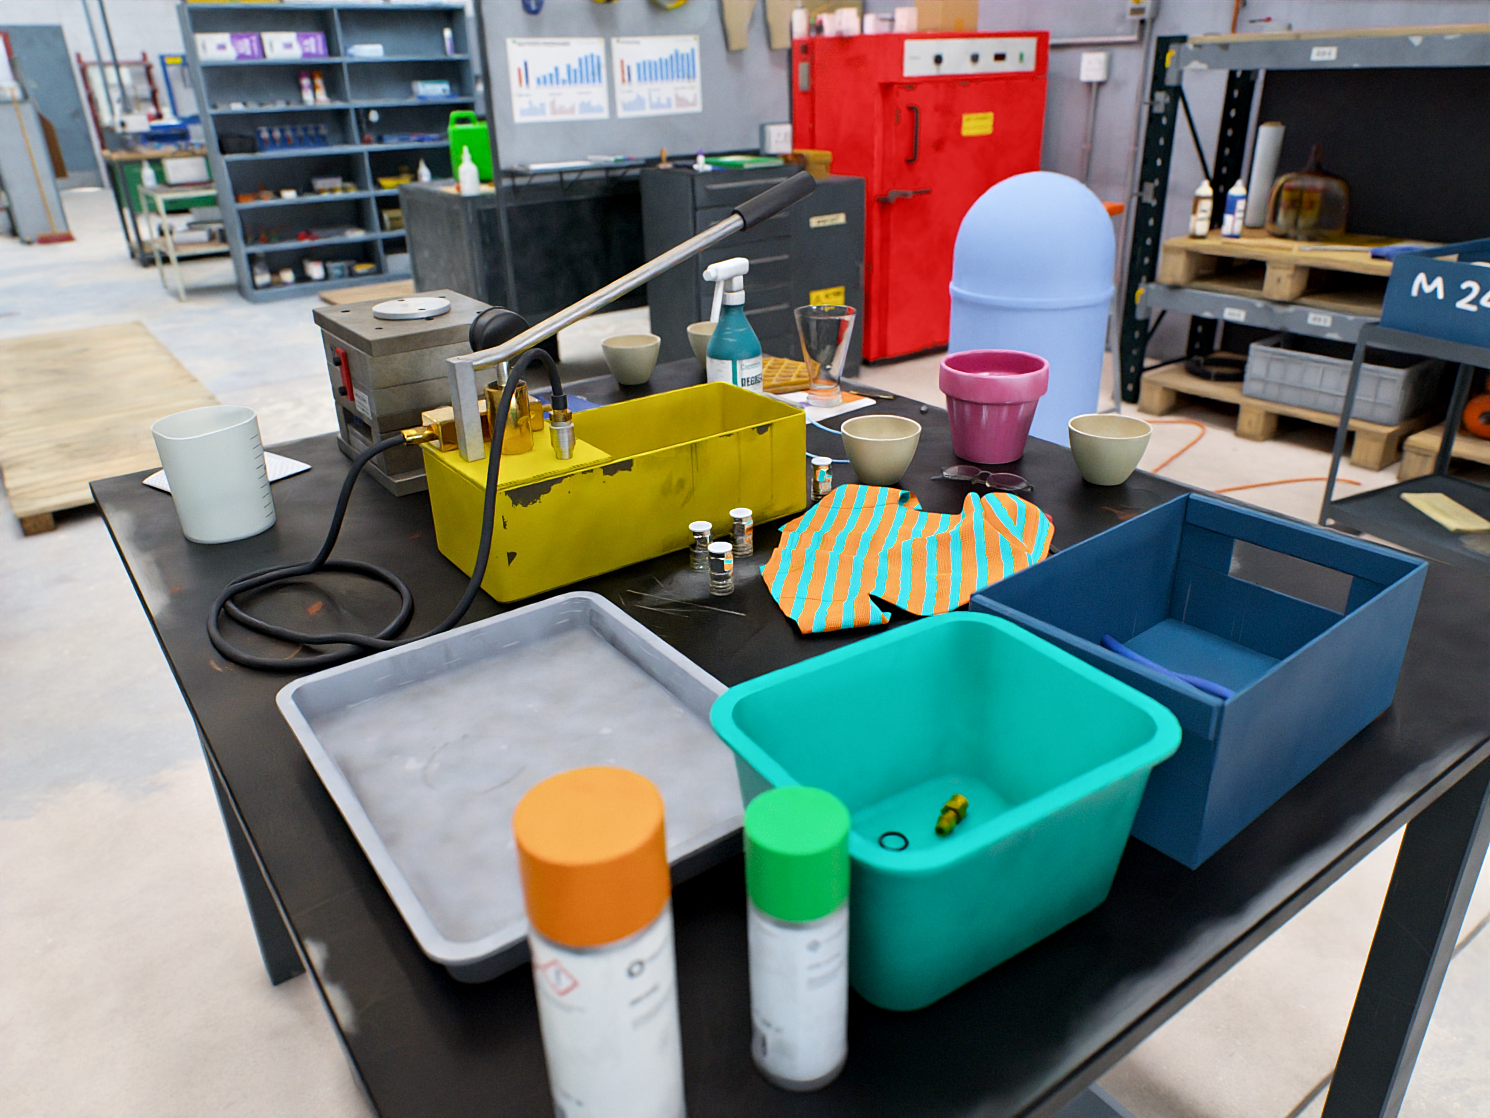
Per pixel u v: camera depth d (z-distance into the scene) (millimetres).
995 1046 580
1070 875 626
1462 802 1053
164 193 6952
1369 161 4060
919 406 1646
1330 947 1772
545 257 4563
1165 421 4278
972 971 611
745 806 664
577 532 1090
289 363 5580
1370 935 1793
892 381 4943
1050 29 5131
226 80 6898
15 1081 1607
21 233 10029
